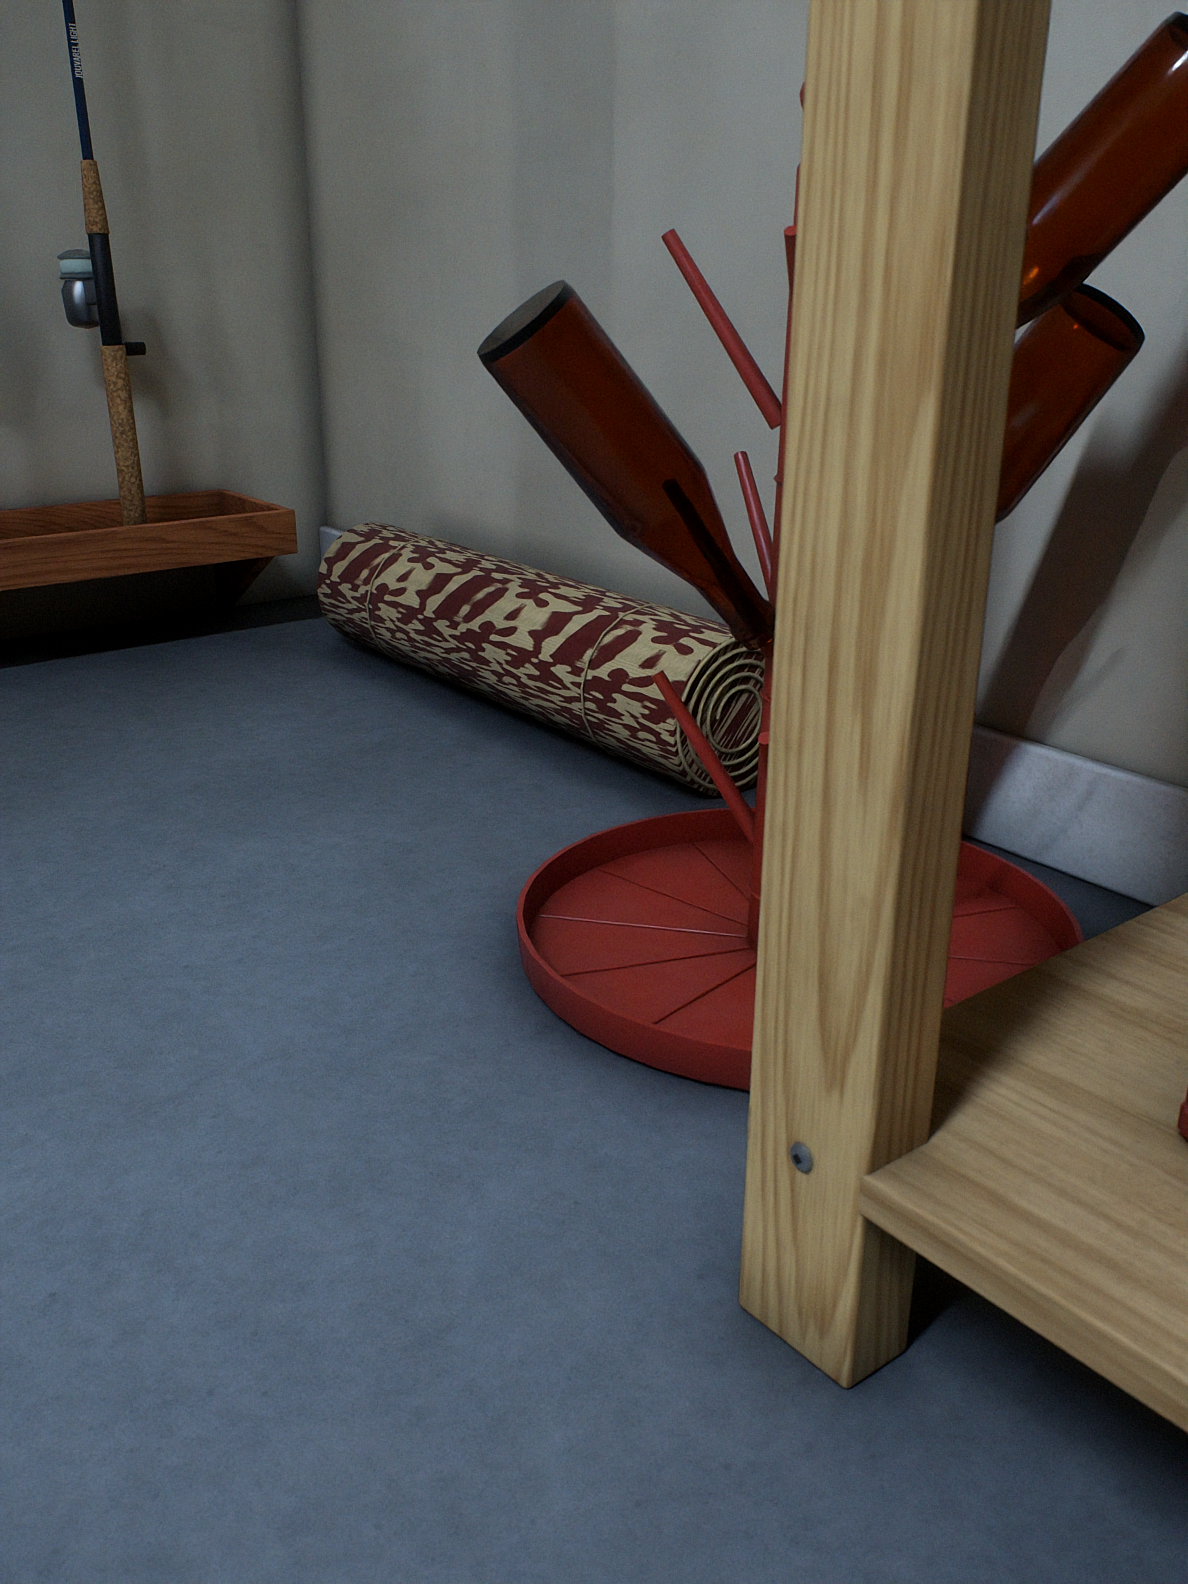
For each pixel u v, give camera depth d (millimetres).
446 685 1479
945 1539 498
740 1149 715
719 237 1189
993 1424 548
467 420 1543
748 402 1204
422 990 867
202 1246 642
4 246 1518
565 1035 818
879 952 494
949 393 428
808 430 468
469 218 1461
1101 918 969
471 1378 568
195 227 1638
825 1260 554
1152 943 706
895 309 430
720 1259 636
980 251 419
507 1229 655
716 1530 501
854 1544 496
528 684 1276
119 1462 527
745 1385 566
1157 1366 438
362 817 1131
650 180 1239
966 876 1014
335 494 1816
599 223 1304
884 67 414
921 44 403
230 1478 521
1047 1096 576
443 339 1546
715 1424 547
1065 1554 493
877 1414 552
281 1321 597
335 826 1113
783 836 520
